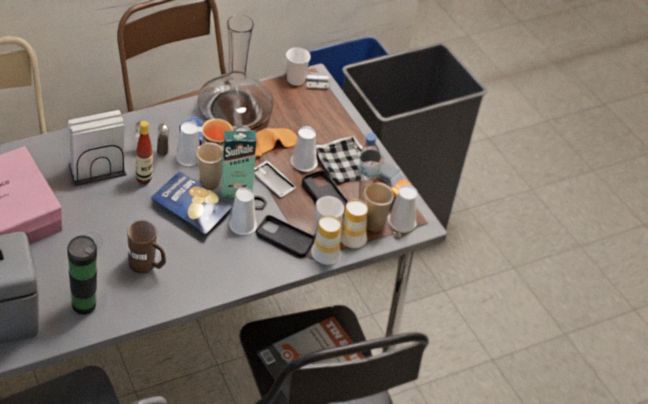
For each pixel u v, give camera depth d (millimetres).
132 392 3475
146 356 3581
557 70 4715
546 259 3897
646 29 4940
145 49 3688
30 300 2546
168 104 3279
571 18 5004
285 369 2563
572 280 3824
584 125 4444
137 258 2745
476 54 4801
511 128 4430
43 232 2858
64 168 3069
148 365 3554
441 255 3912
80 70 3853
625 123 4453
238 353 3589
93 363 3560
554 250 3930
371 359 2575
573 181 4198
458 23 4976
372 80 3770
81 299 2643
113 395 2872
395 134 3557
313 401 2628
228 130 3076
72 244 2600
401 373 2650
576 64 4747
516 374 3525
